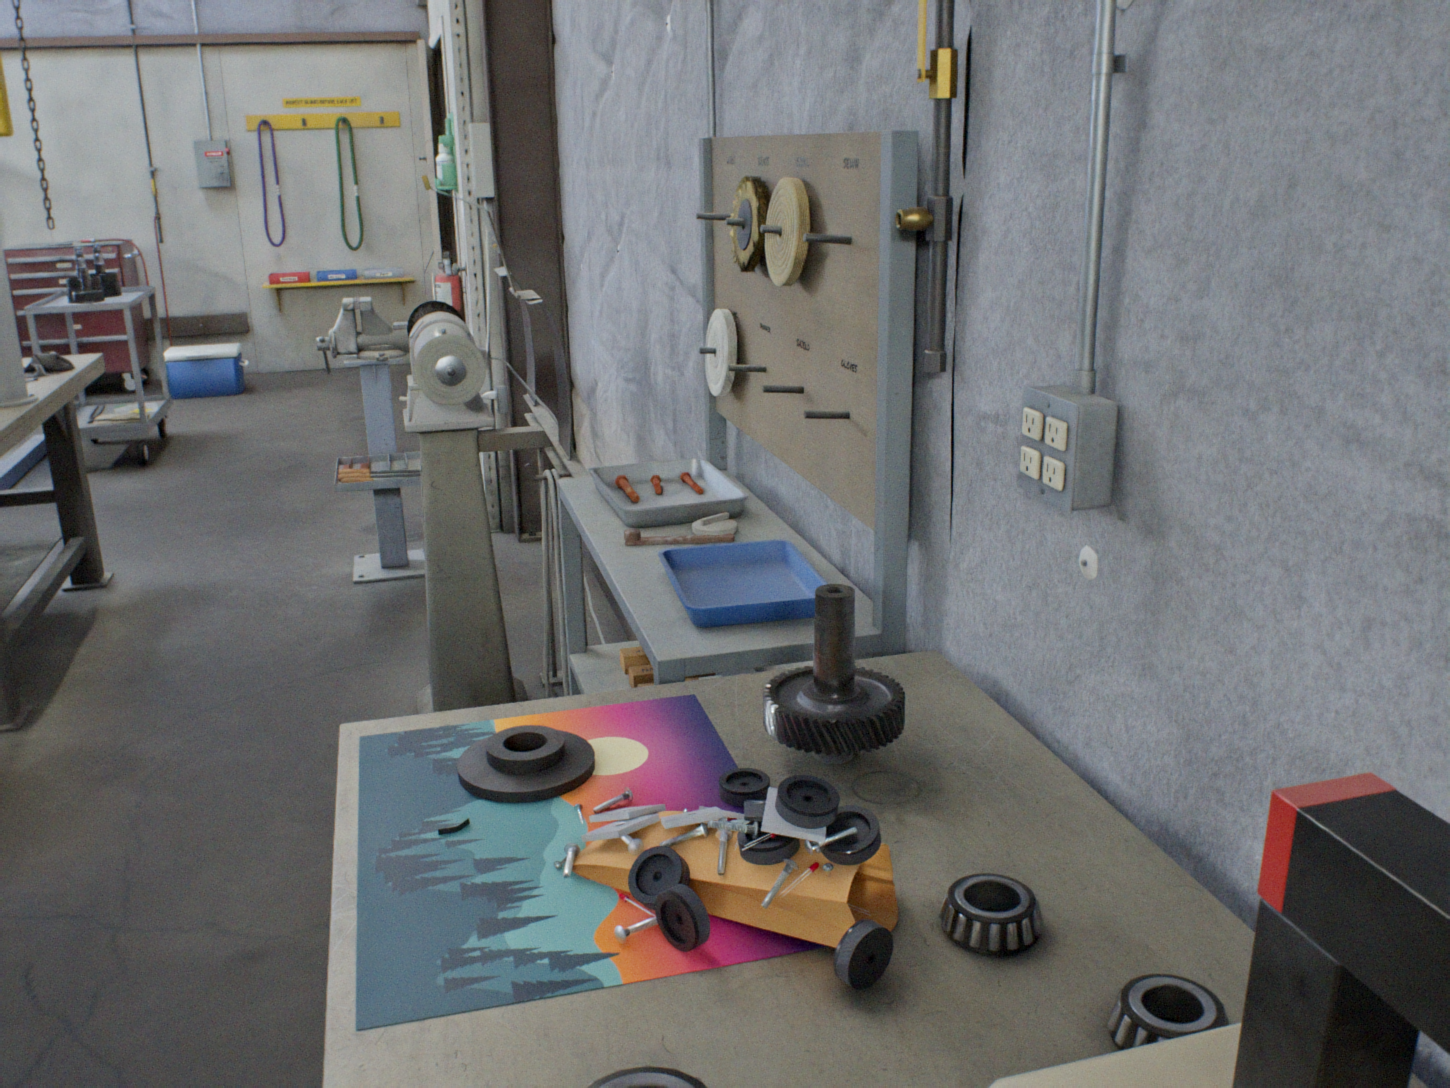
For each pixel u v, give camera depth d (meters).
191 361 7.939
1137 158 1.113
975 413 1.471
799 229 1.782
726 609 1.685
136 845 2.809
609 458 4.073
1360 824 0.483
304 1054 2.145
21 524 5.316
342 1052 0.877
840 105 1.792
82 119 8.097
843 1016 0.907
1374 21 0.830
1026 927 0.972
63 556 4.237
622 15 3.197
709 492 2.344
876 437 1.617
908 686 1.456
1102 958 0.964
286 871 2.701
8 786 3.080
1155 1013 0.893
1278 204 0.935
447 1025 0.904
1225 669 1.065
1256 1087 0.537
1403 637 0.865
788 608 1.705
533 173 4.600
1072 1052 0.864
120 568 4.717
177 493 5.753
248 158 8.431
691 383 2.867
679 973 0.957
